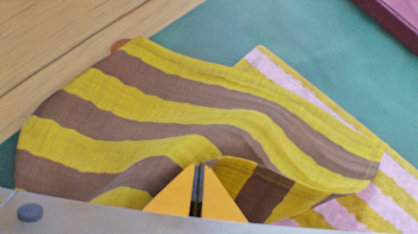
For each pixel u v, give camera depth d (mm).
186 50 251
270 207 178
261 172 170
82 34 246
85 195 181
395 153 231
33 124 194
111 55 224
